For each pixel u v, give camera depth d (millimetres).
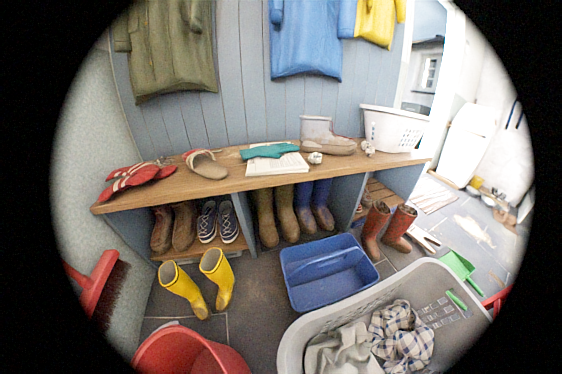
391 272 549
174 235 510
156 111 466
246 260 630
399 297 413
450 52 759
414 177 747
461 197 1014
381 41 509
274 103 621
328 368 252
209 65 417
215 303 429
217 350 210
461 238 633
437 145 1255
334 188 804
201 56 380
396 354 267
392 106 801
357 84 666
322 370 247
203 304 407
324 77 609
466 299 212
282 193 688
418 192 1095
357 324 338
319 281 546
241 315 422
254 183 390
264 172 403
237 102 570
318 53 473
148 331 291
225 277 431
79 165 224
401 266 566
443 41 1027
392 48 578
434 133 1237
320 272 504
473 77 862
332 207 859
